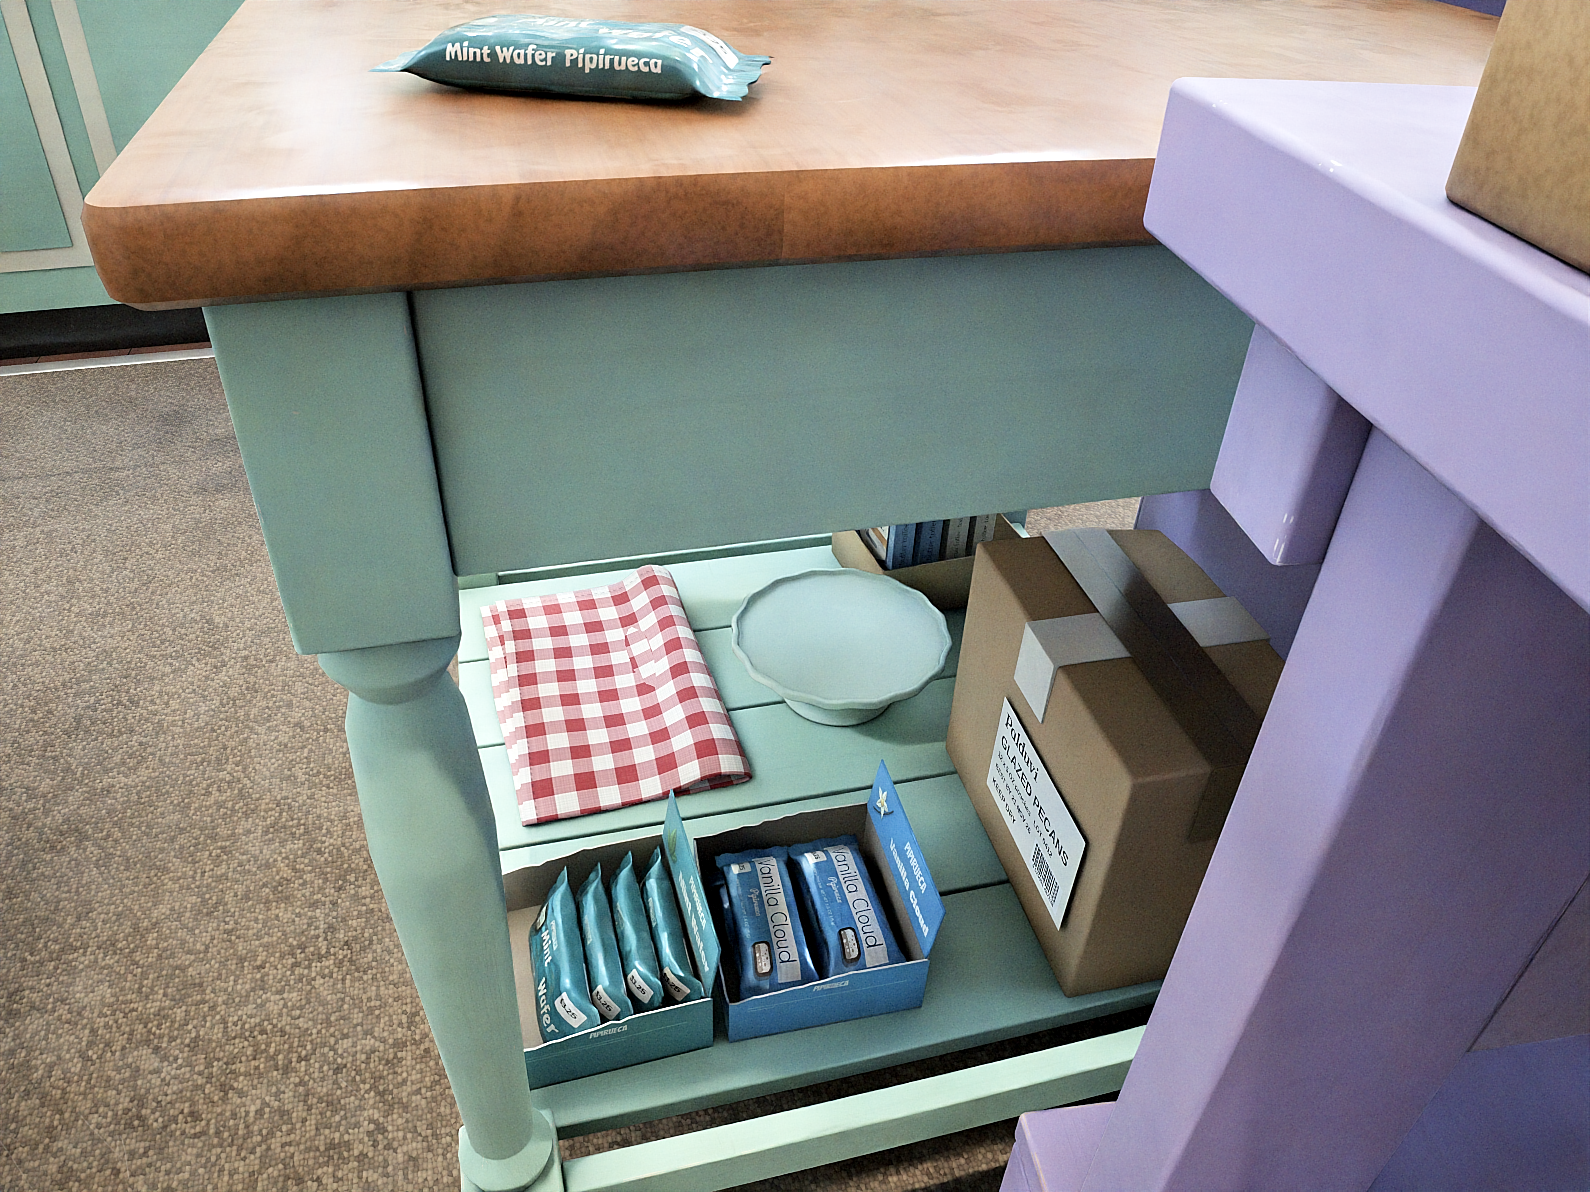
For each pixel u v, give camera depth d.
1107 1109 0.482
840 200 0.297
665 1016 0.661
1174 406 0.399
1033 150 0.312
